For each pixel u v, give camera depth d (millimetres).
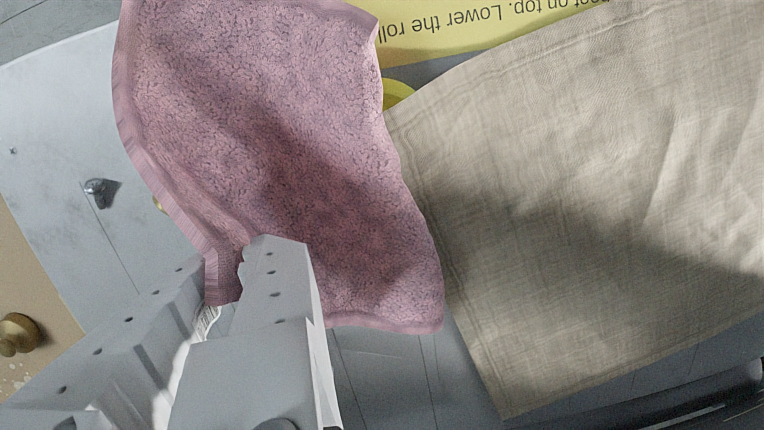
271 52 158
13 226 371
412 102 161
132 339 73
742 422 246
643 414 296
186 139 144
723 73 176
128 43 135
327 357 84
